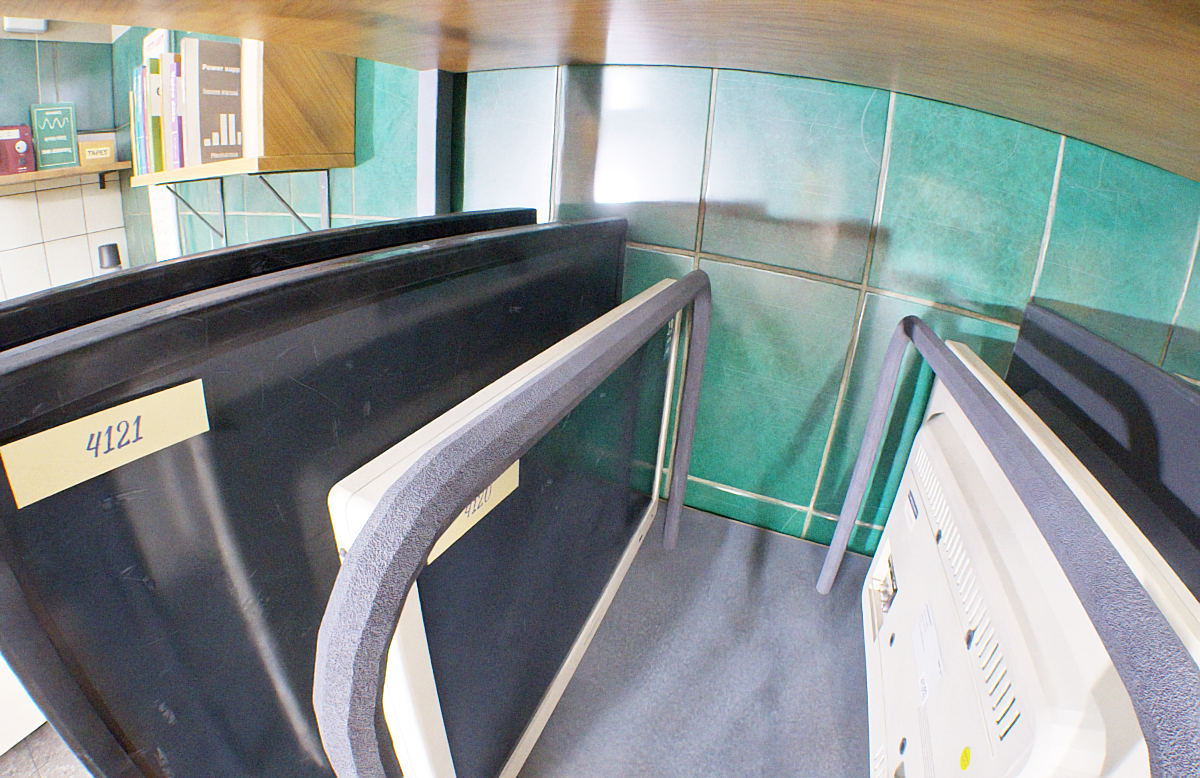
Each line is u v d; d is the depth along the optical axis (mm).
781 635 458
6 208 835
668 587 515
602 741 350
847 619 476
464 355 302
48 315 146
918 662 287
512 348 357
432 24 375
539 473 268
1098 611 89
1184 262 331
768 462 606
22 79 783
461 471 124
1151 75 174
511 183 627
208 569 153
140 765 120
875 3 237
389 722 194
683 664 425
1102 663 135
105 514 113
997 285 437
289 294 172
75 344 98
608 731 359
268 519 180
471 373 313
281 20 316
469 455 128
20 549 86
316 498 206
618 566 497
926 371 496
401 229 369
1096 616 90
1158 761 56
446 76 582
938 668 254
